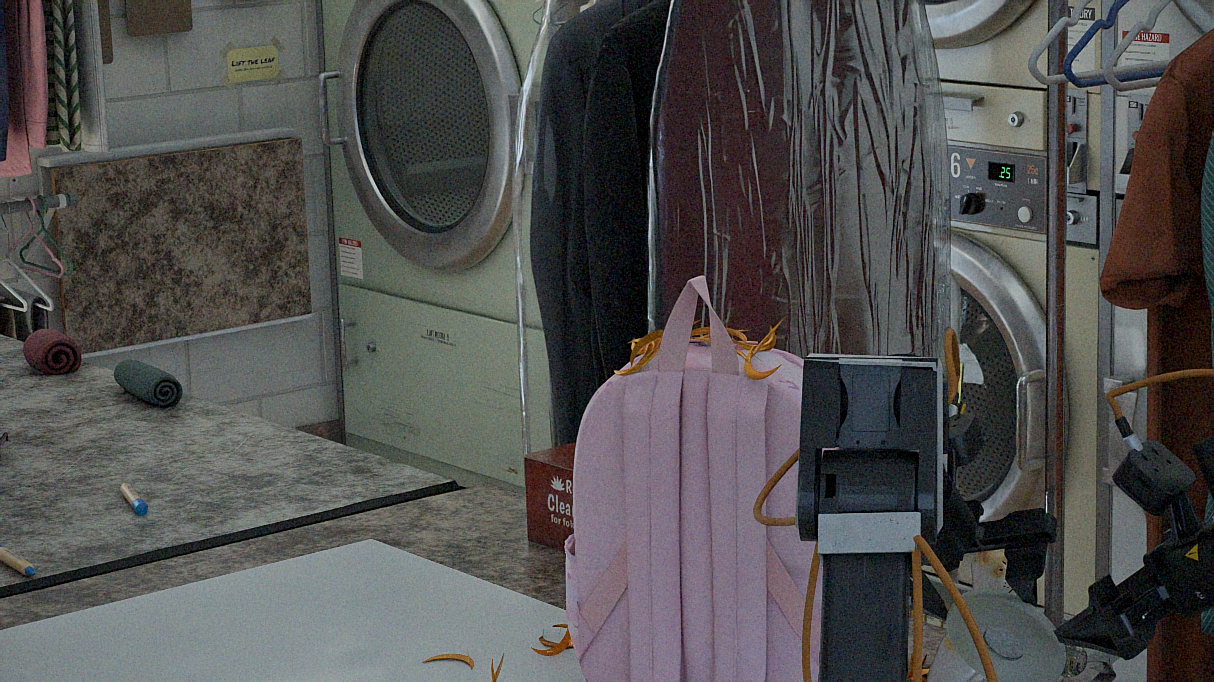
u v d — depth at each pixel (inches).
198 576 108.33
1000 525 76.21
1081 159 181.71
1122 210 91.77
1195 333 94.89
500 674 94.89
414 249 247.33
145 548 112.12
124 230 244.00
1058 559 110.71
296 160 255.10
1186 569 73.41
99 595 106.16
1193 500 95.89
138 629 101.43
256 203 252.88
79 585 107.62
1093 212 181.86
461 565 108.68
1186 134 91.47
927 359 62.95
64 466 126.56
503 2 233.10
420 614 102.16
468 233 239.74
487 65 233.19
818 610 88.41
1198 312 94.72
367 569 108.36
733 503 87.62
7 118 216.26
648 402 88.12
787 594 88.29
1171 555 73.99
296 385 263.19
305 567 108.92
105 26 241.58
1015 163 187.01
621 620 90.77
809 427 62.66
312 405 264.82
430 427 252.69
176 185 246.87
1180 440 95.68
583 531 90.72
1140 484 73.87
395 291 254.88
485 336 242.74
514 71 232.37
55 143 221.08
